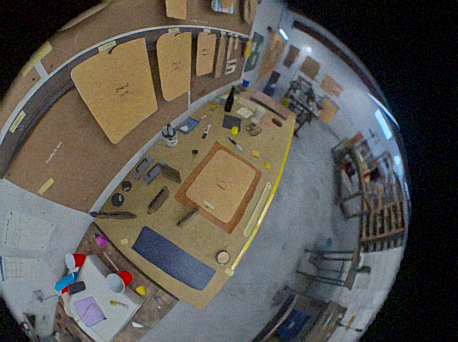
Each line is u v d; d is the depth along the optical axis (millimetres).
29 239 192
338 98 1341
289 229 1458
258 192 652
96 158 429
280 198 1584
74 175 362
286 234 1438
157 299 478
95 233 532
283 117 880
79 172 381
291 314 869
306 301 931
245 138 760
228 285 1259
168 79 398
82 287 374
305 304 916
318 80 1478
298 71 1792
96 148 400
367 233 1091
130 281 478
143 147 679
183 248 563
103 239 520
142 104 406
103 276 433
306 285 1189
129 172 665
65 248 444
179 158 695
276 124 819
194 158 697
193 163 688
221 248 567
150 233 575
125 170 662
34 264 211
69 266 392
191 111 830
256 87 1788
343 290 517
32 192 189
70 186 365
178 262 541
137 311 423
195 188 641
